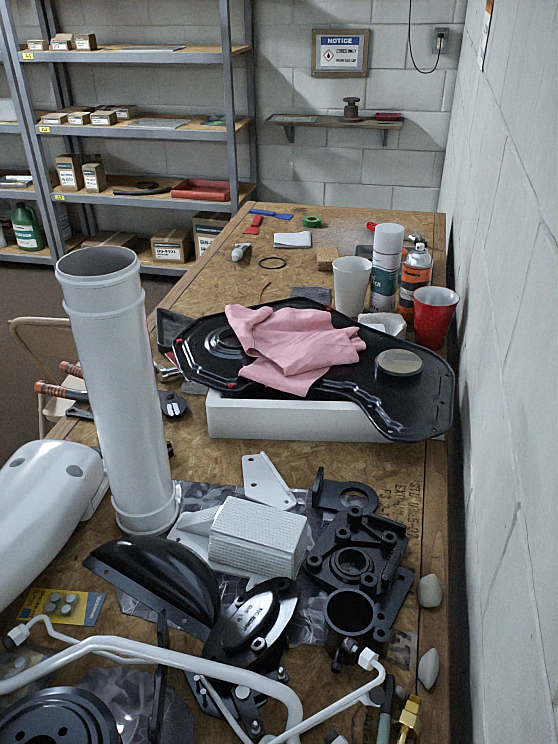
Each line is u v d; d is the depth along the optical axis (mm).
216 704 657
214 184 3483
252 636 686
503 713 518
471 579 771
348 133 3305
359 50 3046
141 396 728
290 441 1033
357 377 1049
